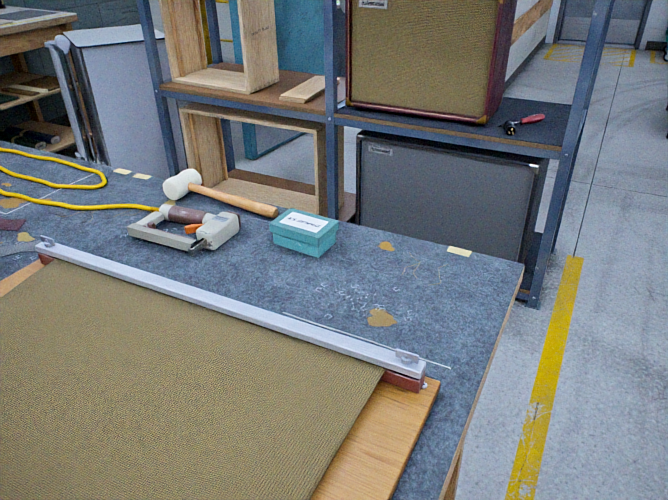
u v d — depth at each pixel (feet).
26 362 2.671
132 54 9.340
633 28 20.950
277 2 11.386
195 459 2.188
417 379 2.488
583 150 12.496
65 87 9.395
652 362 6.750
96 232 3.929
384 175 8.065
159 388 2.527
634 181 11.088
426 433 2.415
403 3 6.744
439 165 7.579
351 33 7.198
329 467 2.198
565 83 17.095
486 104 6.810
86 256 3.284
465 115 7.066
